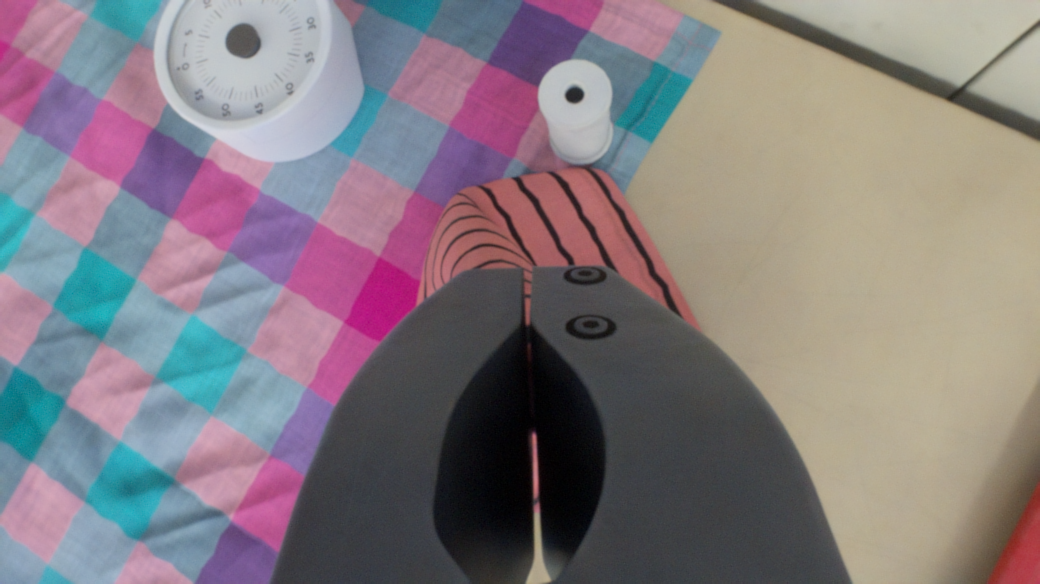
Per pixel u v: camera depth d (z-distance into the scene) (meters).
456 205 0.257
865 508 0.259
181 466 0.306
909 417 0.261
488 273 0.135
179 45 0.294
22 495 0.317
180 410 0.310
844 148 0.278
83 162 0.336
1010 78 0.262
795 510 0.077
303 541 0.078
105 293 0.324
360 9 0.322
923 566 0.253
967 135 0.271
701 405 0.092
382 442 0.090
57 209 0.335
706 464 0.083
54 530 0.312
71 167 0.337
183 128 0.329
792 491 0.079
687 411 0.091
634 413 0.092
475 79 0.308
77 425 0.317
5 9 0.357
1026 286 0.260
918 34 0.267
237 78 0.287
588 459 0.104
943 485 0.256
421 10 0.317
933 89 0.294
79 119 0.340
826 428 0.265
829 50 0.308
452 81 0.309
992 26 0.243
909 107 0.276
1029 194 0.264
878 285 0.269
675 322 0.112
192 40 0.293
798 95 0.284
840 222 0.275
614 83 0.297
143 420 0.312
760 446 0.085
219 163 0.323
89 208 0.332
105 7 0.346
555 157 0.296
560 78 0.254
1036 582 0.243
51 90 0.345
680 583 0.071
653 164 0.290
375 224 0.306
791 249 0.277
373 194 0.308
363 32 0.320
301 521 0.080
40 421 0.320
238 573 0.295
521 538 0.143
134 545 0.305
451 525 0.096
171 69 0.292
